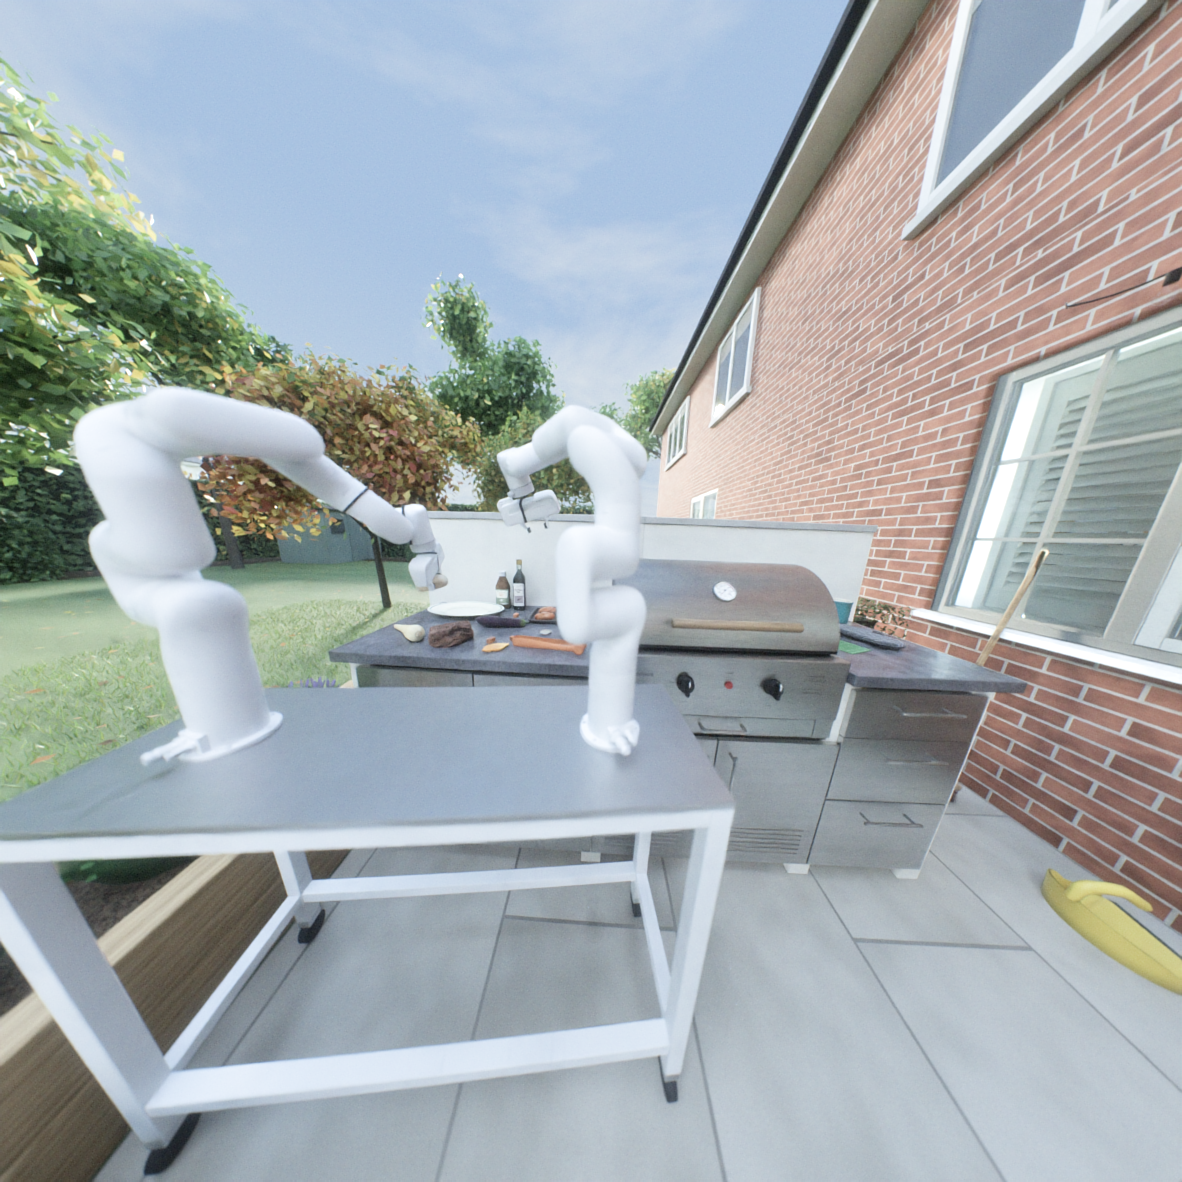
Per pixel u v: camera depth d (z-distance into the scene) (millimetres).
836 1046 657
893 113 1844
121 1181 488
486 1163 520
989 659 1332
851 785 897
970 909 916
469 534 1402
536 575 1434
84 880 608
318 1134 538
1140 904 811
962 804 1301
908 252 1743
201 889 633
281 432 450
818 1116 572
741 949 820
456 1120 559
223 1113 553
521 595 1341
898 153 1810
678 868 1028
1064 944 833
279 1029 655
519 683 863
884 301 1897
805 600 867
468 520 1387
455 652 867
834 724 873
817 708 836
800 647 846
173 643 410
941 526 1548
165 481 385
